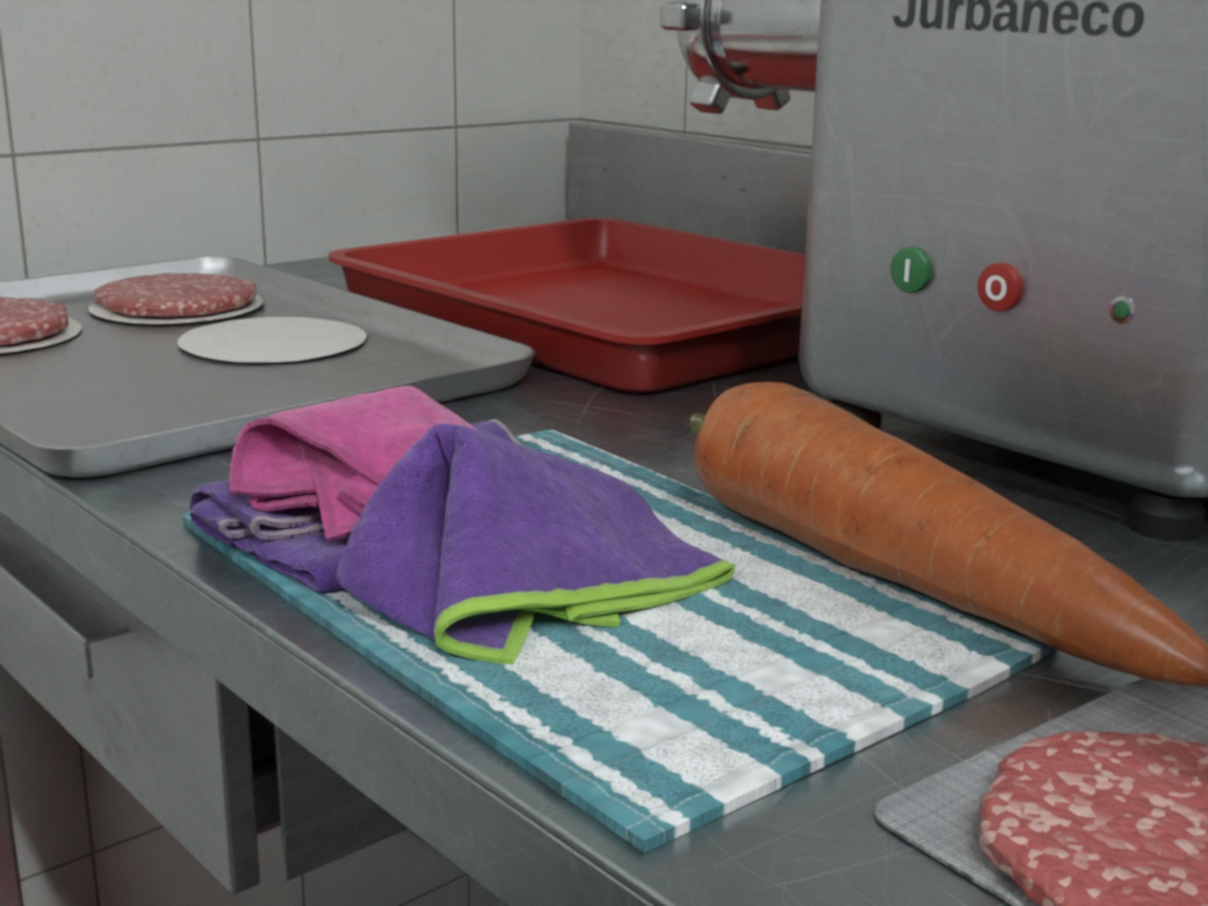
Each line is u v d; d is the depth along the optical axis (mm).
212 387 822
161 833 1280
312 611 532
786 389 610
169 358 883
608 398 822
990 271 645
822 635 517
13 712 1157
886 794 424
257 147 1175
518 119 1344
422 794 461
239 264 1100
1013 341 648
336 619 524
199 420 761
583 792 415
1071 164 609
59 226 1084
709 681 481
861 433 570
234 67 1145
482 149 1325
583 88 1379
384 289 984
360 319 976
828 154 708
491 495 522
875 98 679
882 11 667
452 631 500
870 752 447
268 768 715
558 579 515
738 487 599
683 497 653
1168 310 589
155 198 1128
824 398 829
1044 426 645
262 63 1160
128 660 741
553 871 411
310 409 586
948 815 411
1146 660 468
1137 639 469
